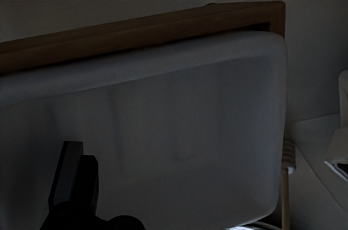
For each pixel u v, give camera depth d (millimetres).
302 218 645
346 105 414
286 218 482
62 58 191
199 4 397
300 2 388
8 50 188
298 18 399
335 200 604
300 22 402
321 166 552
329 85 454
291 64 439
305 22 402
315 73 444
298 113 487
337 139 408
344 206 612
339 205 612
